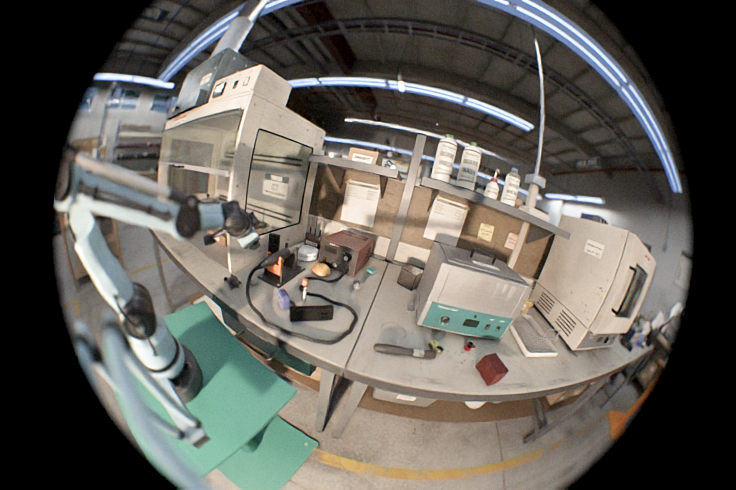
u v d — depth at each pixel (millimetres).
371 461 487
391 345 421
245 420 184
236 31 418
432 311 511
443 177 747
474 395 294
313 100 5164
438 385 328
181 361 174
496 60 1593
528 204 851
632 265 207
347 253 739
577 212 3175
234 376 272
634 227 1099
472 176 718
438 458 494
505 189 724
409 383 331
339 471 396
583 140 1909
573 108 1438
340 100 4966
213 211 248
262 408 230
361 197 1064
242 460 259
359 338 449
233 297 434
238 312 394
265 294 504
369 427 720
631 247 208
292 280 624
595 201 2213
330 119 6243
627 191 1284
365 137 6149
